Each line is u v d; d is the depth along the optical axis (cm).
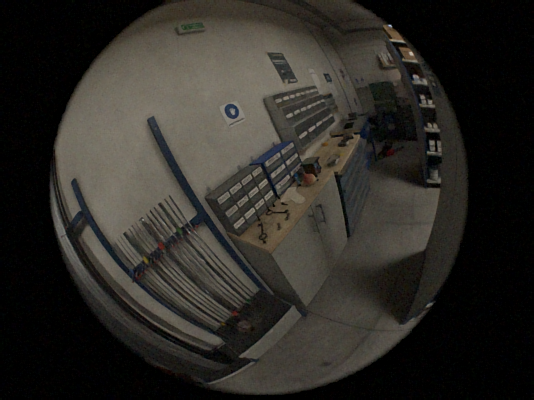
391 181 193.4
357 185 149.1
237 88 112.5
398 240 117.9
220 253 106.8
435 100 32.7
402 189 167.5
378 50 198.8
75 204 43.3
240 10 104.4
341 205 132.5
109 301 39.3
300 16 183.2
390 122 277.8
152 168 79.1
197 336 87.3
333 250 127.6
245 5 107.3
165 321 73.7
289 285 94.2
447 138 32.4
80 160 45.8
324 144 181.1
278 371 58.6
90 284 33.4
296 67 161.9
